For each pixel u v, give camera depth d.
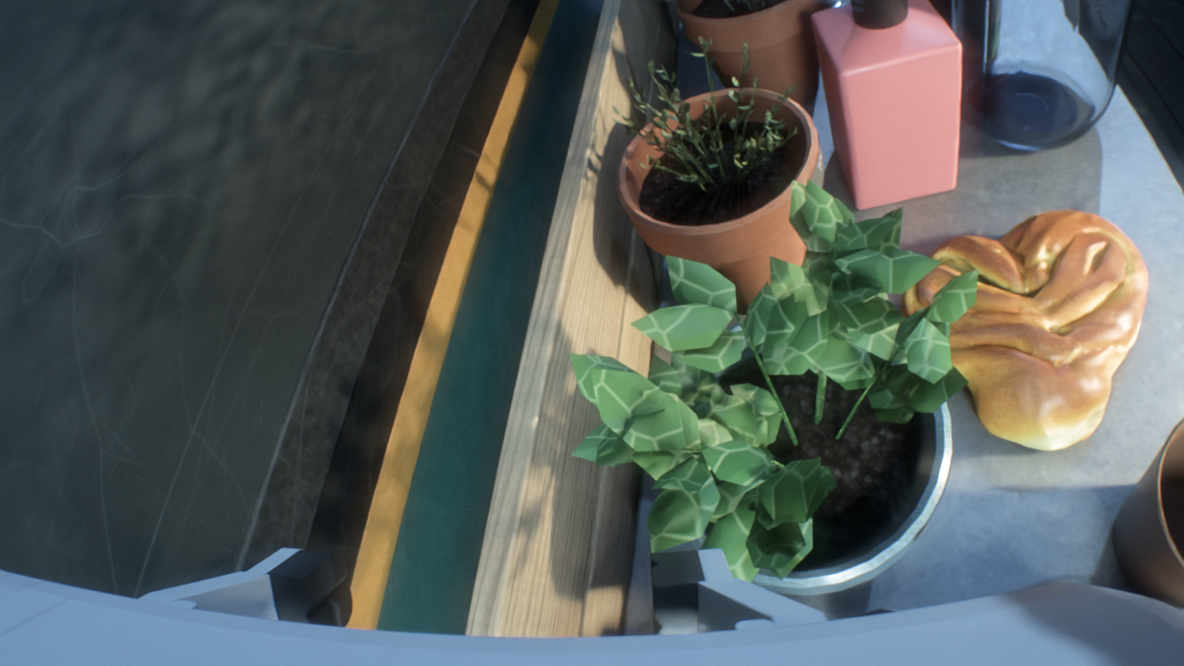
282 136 0.246
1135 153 0.318
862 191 0.382
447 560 0.325
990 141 0.379
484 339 0.385
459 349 0.359
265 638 0.063
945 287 0.170
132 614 0.065
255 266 0.230
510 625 0.230
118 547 0.163
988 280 0.300
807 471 0.139
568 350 0.305
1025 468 0.270
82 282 0.162
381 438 0.291
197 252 0.205
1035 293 0.276
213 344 0.209
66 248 0.157
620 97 0.423
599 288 0.349
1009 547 0.255
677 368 0.223
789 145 0.339
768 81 0.446
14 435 0.137
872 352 0.193
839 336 0.208
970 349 0.284
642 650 0.061
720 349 0.180
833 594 0.285
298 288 0.251
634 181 0.367
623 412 0.174
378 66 0.308
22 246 0.144
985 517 0.268
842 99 0.323
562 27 0.549
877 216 0.392
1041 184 0.343
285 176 0.248
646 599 0.329
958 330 0.290
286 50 0.249
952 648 0.052
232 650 0.060
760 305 0.196
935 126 0.328
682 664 0.057
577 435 0.304
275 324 0.238
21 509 0.136
